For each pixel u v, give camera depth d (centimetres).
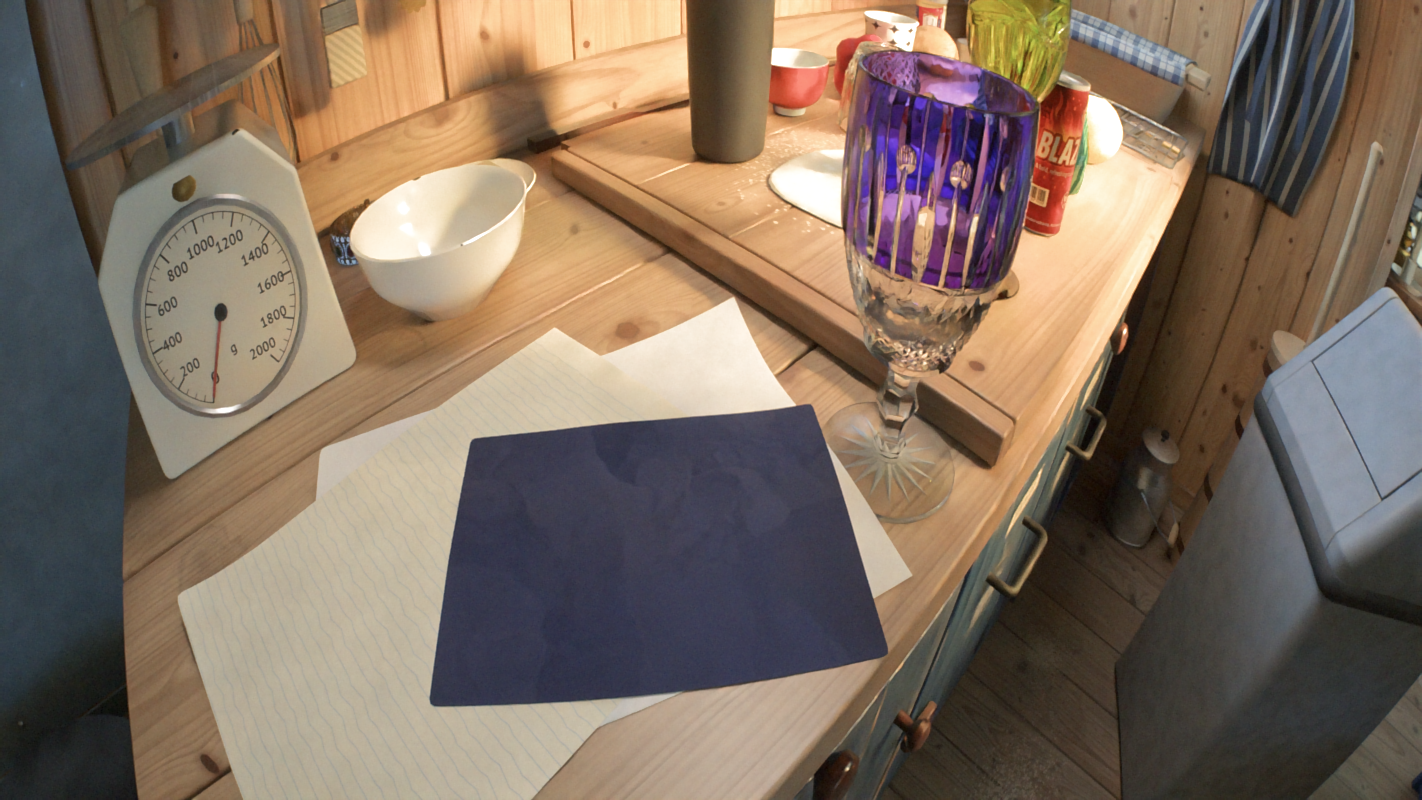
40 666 40.3
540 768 22.8
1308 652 54.2
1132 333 133.3
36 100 27.9
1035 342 39.4
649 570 29.6
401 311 45.6
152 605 25.7
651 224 52.0
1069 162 47.0
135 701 21.7
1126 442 152.3
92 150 22.4
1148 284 125.7
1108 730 102.9
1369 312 56.2
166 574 27.3
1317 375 62.1
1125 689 103.4
